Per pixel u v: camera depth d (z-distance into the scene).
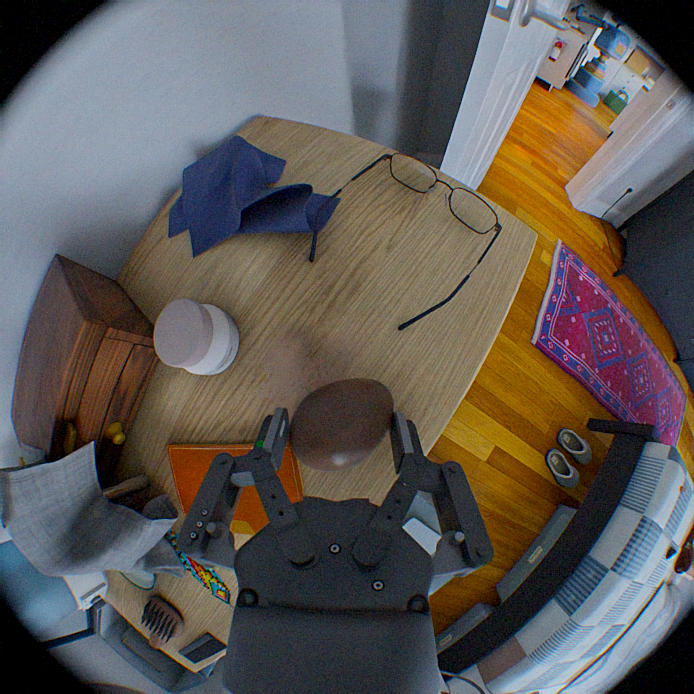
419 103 0.609
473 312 0.201
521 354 0.919
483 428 0.892
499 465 0.866
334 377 0.200
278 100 0.272
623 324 0.890
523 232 0.209
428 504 0.592
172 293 0.220
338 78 0.313
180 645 0.154
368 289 0.208
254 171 0.191
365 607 0.058
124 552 0.101
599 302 0.916
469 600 0.765
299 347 0.204
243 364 0.206
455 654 0.500
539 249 0.975
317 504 0.099
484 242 0.209
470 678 0.347
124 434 0.194
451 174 0.413
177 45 0.091
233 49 0.144
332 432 0.137
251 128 0.251
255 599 0.058
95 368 0.133
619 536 0.383
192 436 0.200
